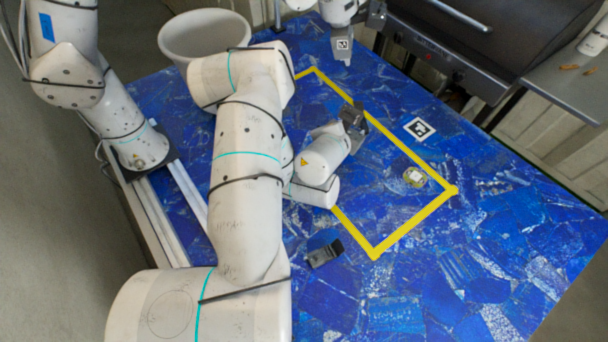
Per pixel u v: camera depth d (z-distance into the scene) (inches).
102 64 26.43
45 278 28.25
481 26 39.29
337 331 27.63
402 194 35.84
